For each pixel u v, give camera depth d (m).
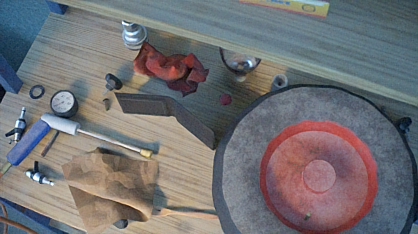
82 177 0.940
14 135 1.001
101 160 0.953
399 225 0.820
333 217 0.863
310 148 0.916
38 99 1.031
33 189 0.954
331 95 0.919
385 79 0.525
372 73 0.528
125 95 0.934
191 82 0.992
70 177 0.947
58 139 0.994
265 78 1.029
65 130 0.980
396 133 0.886
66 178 0.958
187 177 0.953
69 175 0.951
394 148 0.873
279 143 0.912
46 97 1.032
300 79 1.025
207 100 1.015
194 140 0.982
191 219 0.921
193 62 0.987
